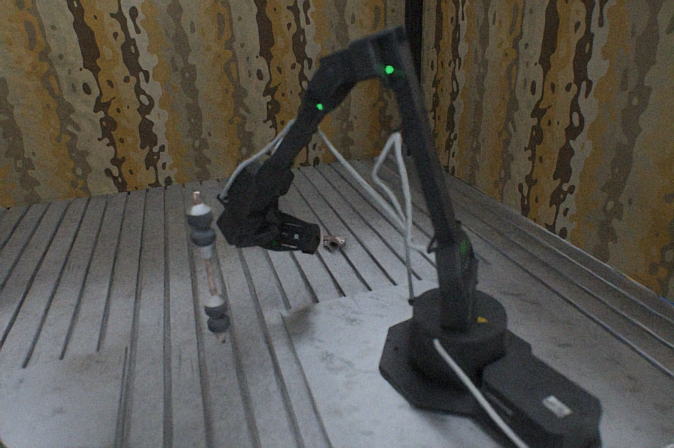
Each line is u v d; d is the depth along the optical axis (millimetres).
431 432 572
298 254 1002
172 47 1278
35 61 1197
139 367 709
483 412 585
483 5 1140
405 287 856
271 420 610
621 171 852
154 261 1000
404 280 895
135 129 1328
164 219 1204
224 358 719
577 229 974
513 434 521
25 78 1204
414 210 1183
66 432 595
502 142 1157
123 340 768
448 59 1323
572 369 658
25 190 1302
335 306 812
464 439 562
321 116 576
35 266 1001
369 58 505
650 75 771
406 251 635
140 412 631
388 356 681
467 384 560
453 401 602
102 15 1203
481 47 1174
